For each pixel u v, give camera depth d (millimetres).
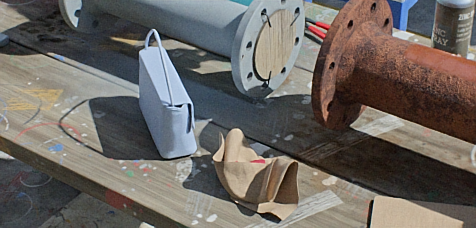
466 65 1313
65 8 1652
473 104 1281
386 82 1349
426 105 1321
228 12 1525
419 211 1320
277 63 1541
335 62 1364
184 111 1391
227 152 1386
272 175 1350
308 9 1849
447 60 1326
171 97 1378
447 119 1309
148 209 1350
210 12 1537
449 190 1365
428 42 1733
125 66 1674
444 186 1373
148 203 1355
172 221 1328
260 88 1532
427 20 3397
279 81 1578
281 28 1514
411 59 1340
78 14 1690
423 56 1339
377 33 1398
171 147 1425
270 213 1329
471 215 1309
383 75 1351
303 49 1718
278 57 1537
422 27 3354
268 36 1488
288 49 1556
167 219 1334
